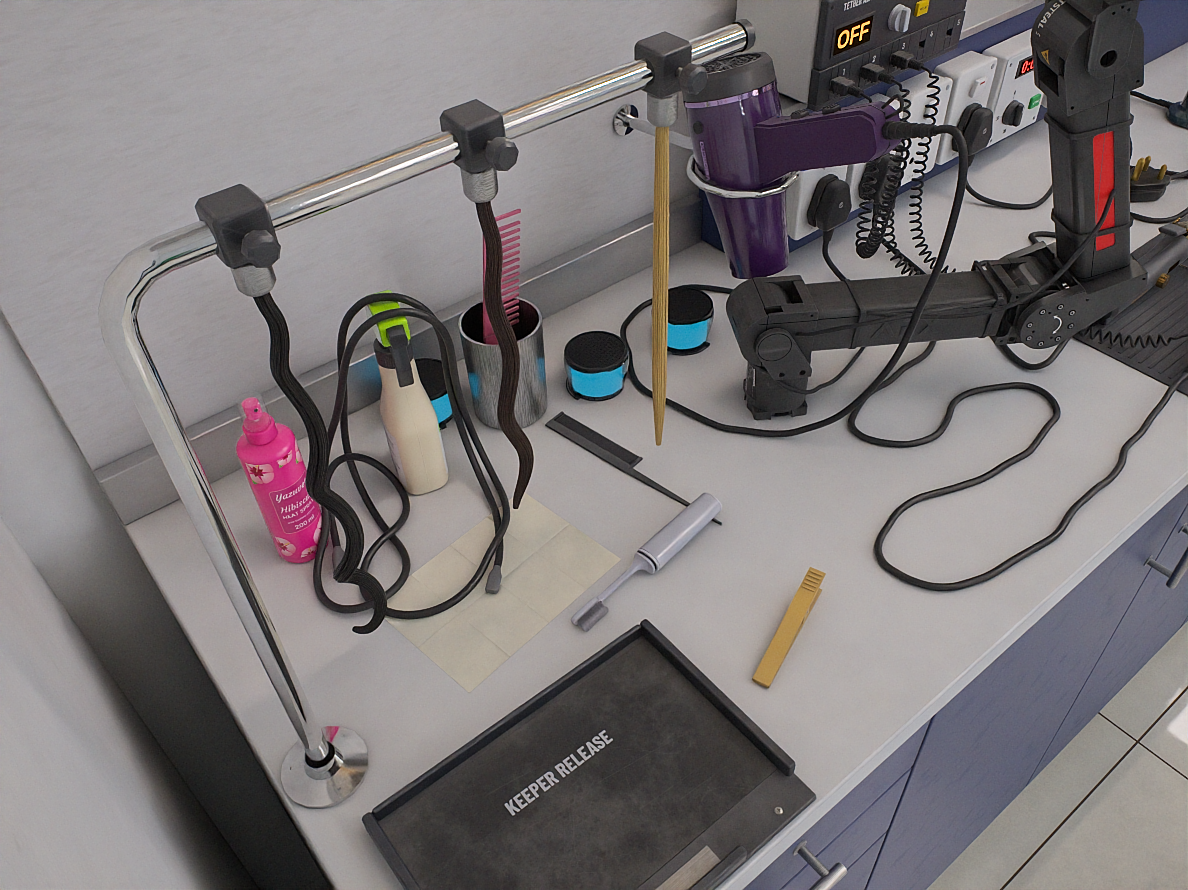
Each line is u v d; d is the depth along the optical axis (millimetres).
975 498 880
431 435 867
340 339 813
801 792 679
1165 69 1514
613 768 697
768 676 747
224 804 1254
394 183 476
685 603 807
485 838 663
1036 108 1296
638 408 986
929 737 845
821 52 964
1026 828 1562
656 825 665
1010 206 1230
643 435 957
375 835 653
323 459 535
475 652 780
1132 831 1552
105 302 420
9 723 413
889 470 909
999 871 1515
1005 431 941
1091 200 832
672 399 994
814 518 870
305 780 698
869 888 1074
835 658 763
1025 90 1252
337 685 763
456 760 697
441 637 791
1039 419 952
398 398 842
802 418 966
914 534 852
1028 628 809
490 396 937
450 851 658
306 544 840
